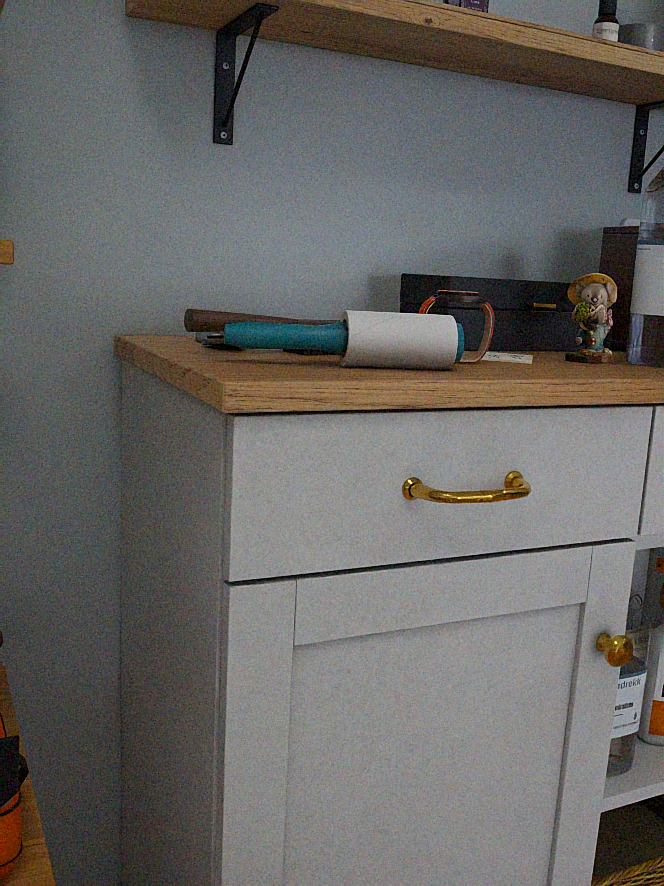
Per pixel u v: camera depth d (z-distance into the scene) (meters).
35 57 0.948
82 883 1.165
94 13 0.965
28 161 0.966
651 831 1.323
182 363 0.776
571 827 0.954
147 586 0.965
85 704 1.119
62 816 1.134
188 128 1.034
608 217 1.329
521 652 0.881
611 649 0.886
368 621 0.784
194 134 1.039
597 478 0.869
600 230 1.328
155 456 0.911
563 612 0.896
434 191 1.192
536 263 1.288
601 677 0.928
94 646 1.109
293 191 1.106
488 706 0.877
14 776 0.639
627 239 1.177
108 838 1.169
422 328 0.805
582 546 0.882
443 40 1.012
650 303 0.973
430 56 1.091
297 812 0.801
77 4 0.956
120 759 1.154
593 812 0.965
